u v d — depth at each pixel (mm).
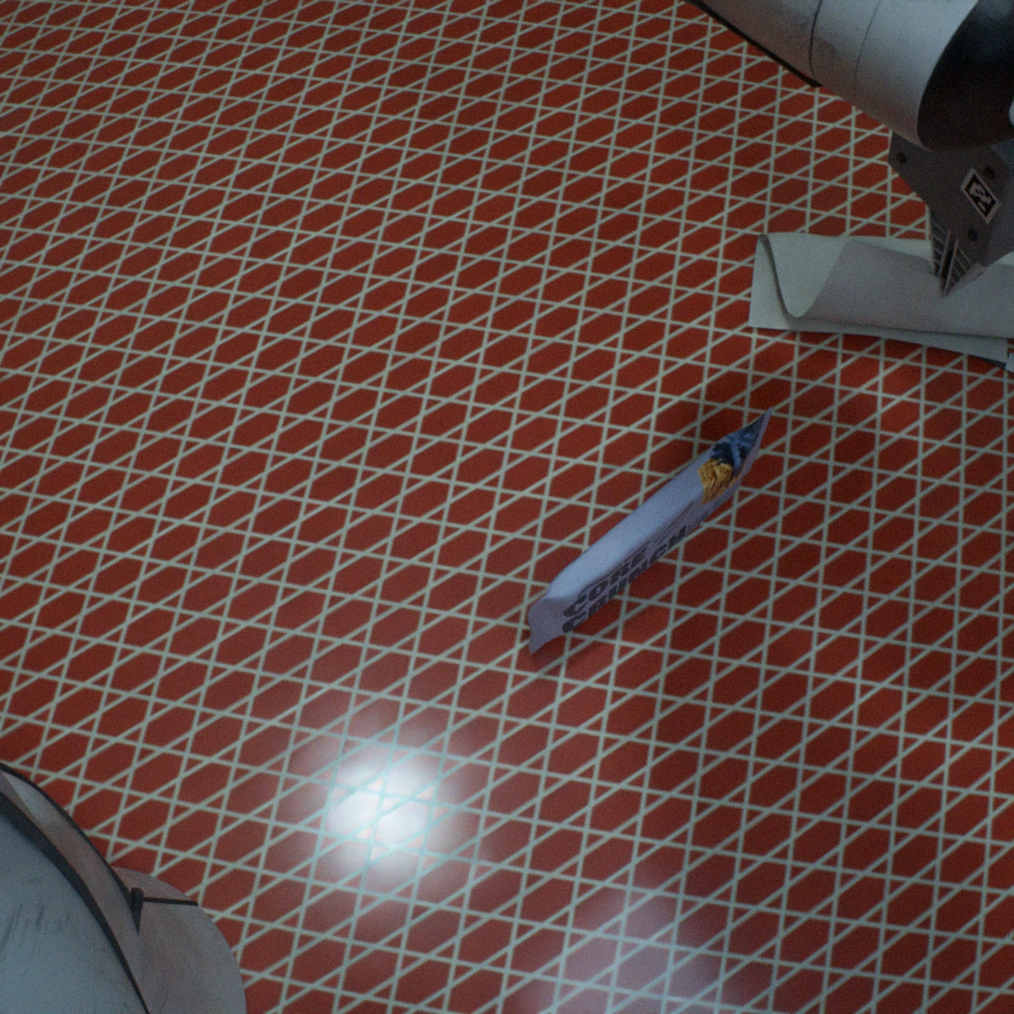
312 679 716
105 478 768
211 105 892
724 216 849
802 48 477
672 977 647
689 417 785
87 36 925
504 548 749
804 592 737
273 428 782
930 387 795
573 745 700
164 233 845
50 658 720
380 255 836
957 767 692
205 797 688
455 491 764
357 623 730
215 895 665
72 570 743
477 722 706
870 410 787
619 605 734
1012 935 652
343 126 883
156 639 726
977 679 714
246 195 858
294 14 930
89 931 319
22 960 293
